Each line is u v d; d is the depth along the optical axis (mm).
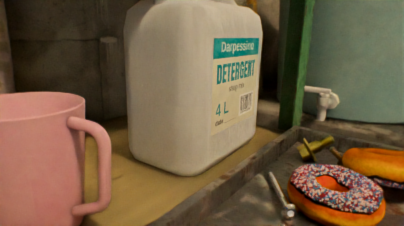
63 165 222
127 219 268
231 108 374
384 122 642
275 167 370
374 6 574
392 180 275
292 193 279
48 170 213
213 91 330
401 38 581
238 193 308
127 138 469
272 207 285
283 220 265
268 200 296
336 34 621
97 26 530
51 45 470
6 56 333
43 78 469
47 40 464
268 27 1105
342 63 630
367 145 397
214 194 271
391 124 645
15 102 264
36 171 208
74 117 218
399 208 288
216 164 384
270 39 1139
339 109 660
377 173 280
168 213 233
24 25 433
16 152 197
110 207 286
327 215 248
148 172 358
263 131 518
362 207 243
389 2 564
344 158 317
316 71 671
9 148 195
